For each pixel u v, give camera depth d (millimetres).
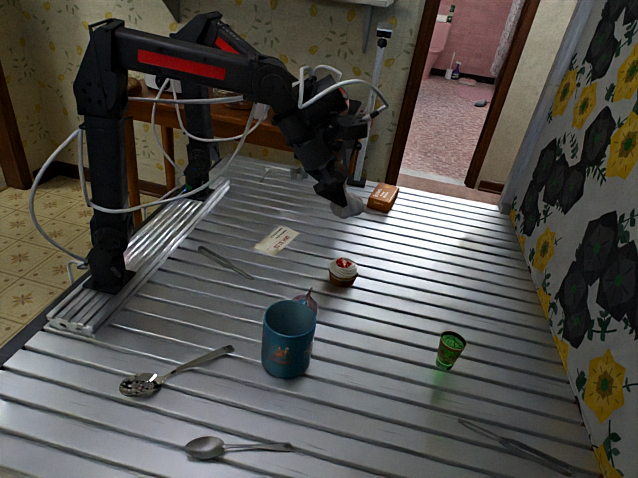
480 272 1055
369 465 616
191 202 1123
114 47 594
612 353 682
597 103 913
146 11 2120
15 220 2297
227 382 707
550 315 920
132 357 727
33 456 574
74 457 579
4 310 1761
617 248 730
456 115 5025
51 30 2298
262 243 1054
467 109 5313
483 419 704
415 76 1953
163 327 791
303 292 918
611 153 814
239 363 742
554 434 693
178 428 630
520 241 1190
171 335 777
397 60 1949
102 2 2152
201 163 1069
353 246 1089
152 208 2552
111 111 643
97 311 769
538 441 679
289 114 685
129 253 916
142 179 2651
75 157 2695
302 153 723
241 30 2053
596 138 885
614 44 894
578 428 707
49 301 1831
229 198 1228
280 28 2004
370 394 733
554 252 965
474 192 3258
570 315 837
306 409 681
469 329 878
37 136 2565
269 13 1983
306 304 785
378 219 1220
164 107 1816
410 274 1016
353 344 808
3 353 709
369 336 830
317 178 812
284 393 710
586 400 725
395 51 1932
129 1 2116
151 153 2538
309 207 1237
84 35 2266
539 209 1104
